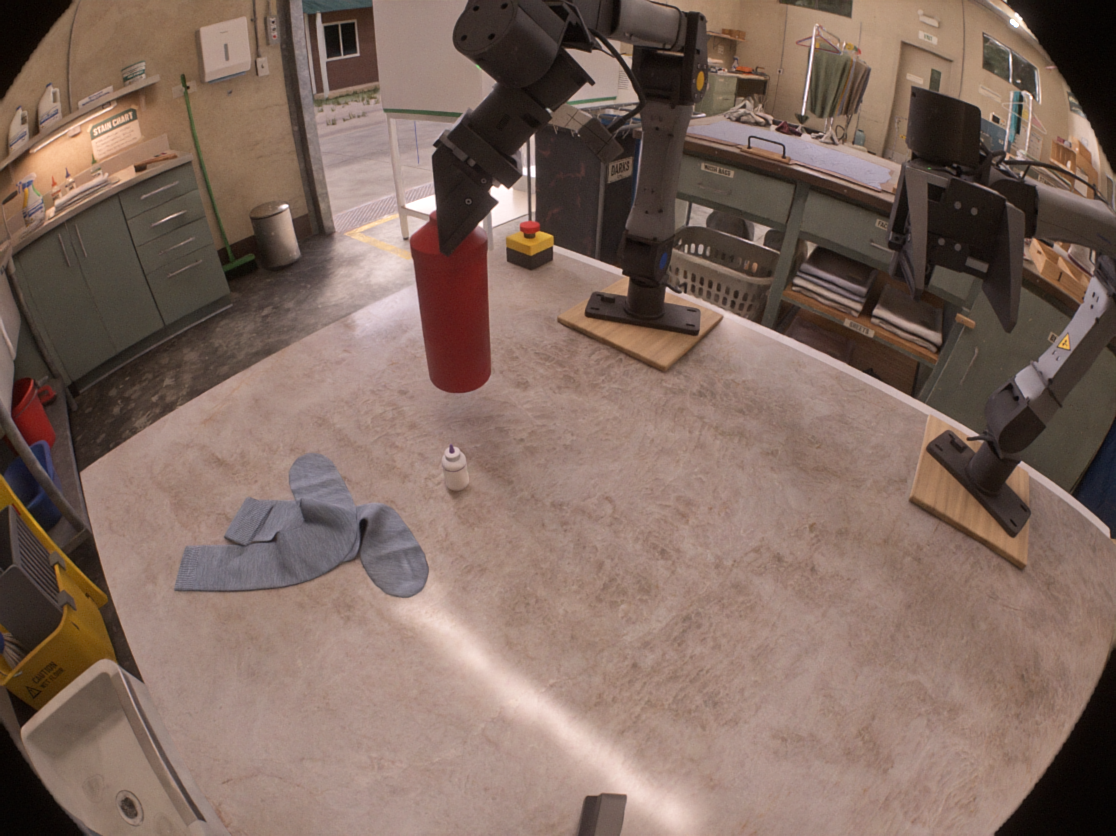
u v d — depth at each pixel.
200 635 0.400
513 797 0.317
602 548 0.494
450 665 0.401
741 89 6.680
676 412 0.648
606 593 0.456
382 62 2.225
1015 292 0.239
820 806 0.288
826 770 0.311
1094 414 0.898
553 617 0.438
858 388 0.690
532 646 0.416
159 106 1.915
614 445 0.603
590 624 0.432
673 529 0.510
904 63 4.807
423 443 0.605
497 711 0.371
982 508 0.491
